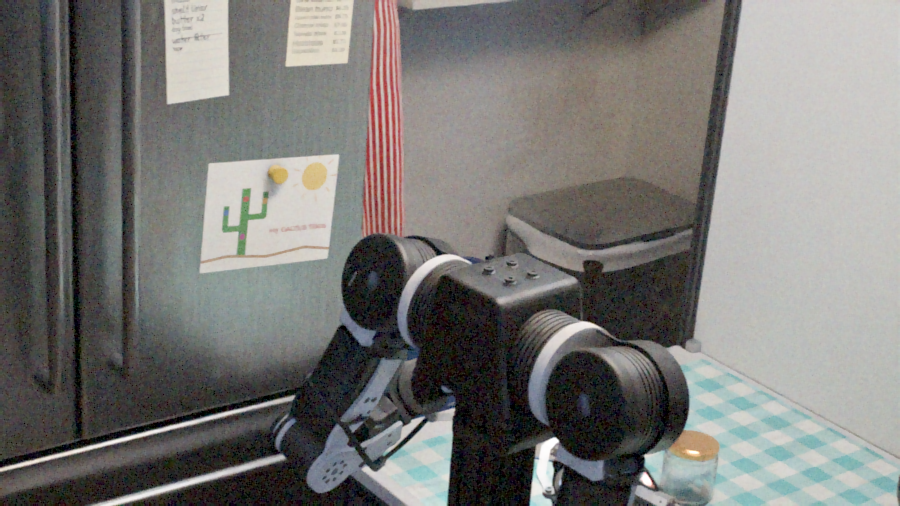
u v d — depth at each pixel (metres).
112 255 2.095
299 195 2.241
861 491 2.233
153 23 2.011
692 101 3.589
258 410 2.335
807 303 2.428
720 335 2.592
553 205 3.469
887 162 2.260
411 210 3.460
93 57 1.978
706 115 3.560
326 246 2.302
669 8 3.600
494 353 1.456
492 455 1.525
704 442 2.150
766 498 2.195
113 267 2.102
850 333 2.369
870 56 2.252
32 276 2.035
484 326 1.459
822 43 2.318
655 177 3.732
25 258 2.020
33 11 1.910
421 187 3.454
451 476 1.584
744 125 2.469
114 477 2.223
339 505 2.276
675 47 3.605
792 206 2.419
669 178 3.693
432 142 3.428
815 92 2.344
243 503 2.380
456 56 3.384
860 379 2.369
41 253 2.031
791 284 2.448
